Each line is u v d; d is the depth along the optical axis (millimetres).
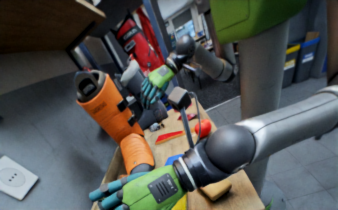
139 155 434
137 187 181
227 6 265
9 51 287
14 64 305
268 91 398
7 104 281
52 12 275
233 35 306
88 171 501
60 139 413
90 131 560
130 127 437
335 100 162
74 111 495
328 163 930
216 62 468
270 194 904
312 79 1556
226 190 290
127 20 571
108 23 689
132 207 183
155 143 620
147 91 445
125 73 568
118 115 384
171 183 189
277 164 1146
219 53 496
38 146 341
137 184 181
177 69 424
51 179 359
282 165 1117
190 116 604
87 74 283
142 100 476
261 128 160
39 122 354
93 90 313
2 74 275
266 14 231
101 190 193
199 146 184
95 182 522
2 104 270
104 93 324
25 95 326
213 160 177
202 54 415
